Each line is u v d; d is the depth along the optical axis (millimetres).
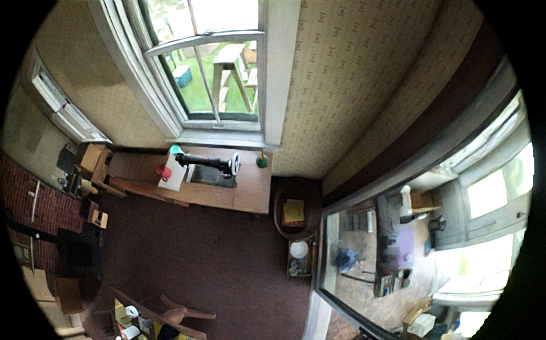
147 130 1035
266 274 1342
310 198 1629
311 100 704
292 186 1670
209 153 1074
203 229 1530
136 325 424
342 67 502
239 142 1090
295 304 1180
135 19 318
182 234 1487
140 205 1592
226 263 1381
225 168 866
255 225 1573
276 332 1010
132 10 262
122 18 247
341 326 985
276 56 495
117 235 1361
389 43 328
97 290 829
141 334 389
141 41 450
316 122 846
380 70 454
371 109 669
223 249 1447
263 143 1088
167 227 1506
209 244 1462
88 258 915
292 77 598
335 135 928
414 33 231
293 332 1003
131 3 223
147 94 672
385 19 249
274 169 1513
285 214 1556
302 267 1362
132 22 323
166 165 1026
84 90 497
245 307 1161
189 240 1464
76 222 1133
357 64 469
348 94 623
